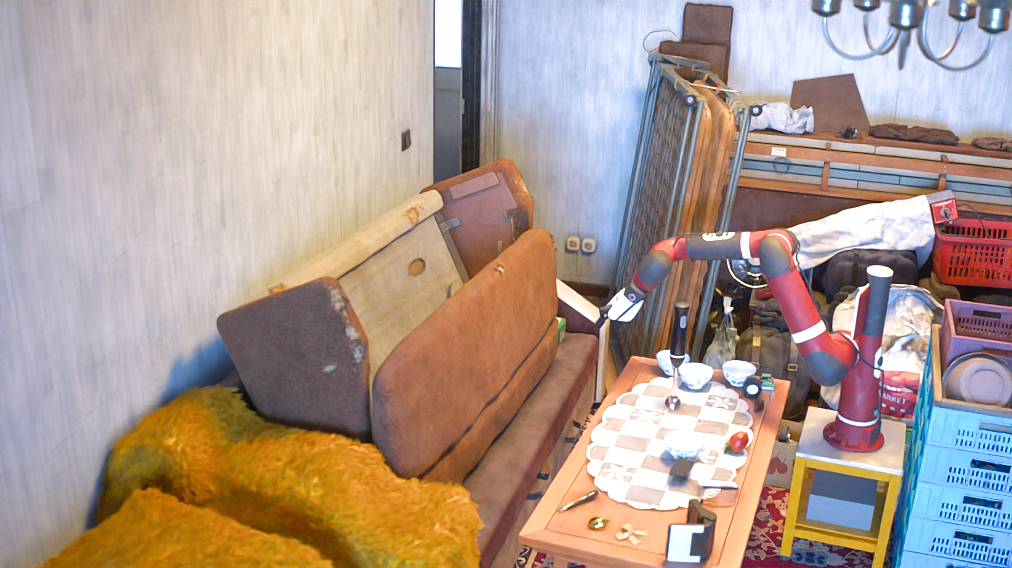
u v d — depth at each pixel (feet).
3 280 7.061
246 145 10.167
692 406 11.430
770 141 15.733
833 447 11.048
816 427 11.471
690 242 11.409
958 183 15.100
